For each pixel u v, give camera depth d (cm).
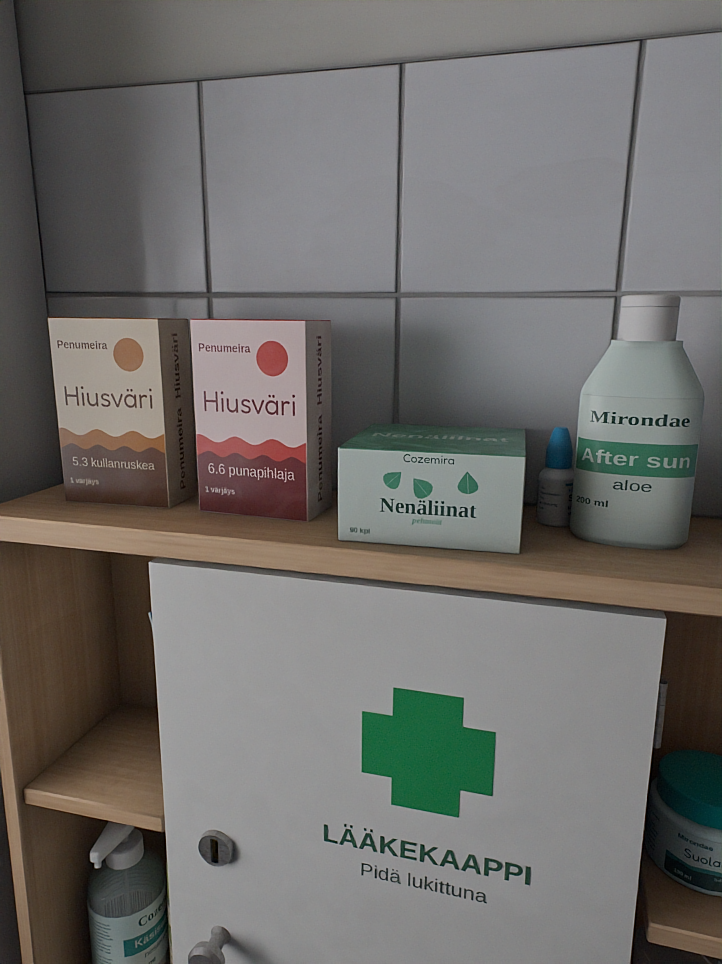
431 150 49.2
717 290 46.5
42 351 59.8
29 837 56.2
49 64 55.9
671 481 41.6
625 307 41.4
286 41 50.7
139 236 56.5
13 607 52.6
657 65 44.6
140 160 55.0
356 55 49.7
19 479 58.3
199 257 55.5
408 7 48.2
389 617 42.7
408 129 49.3
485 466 41.0
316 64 50.5
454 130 48.5
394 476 42.3
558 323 49.5
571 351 49.7
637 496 42.2
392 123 49.5
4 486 56.7
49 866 58.8
